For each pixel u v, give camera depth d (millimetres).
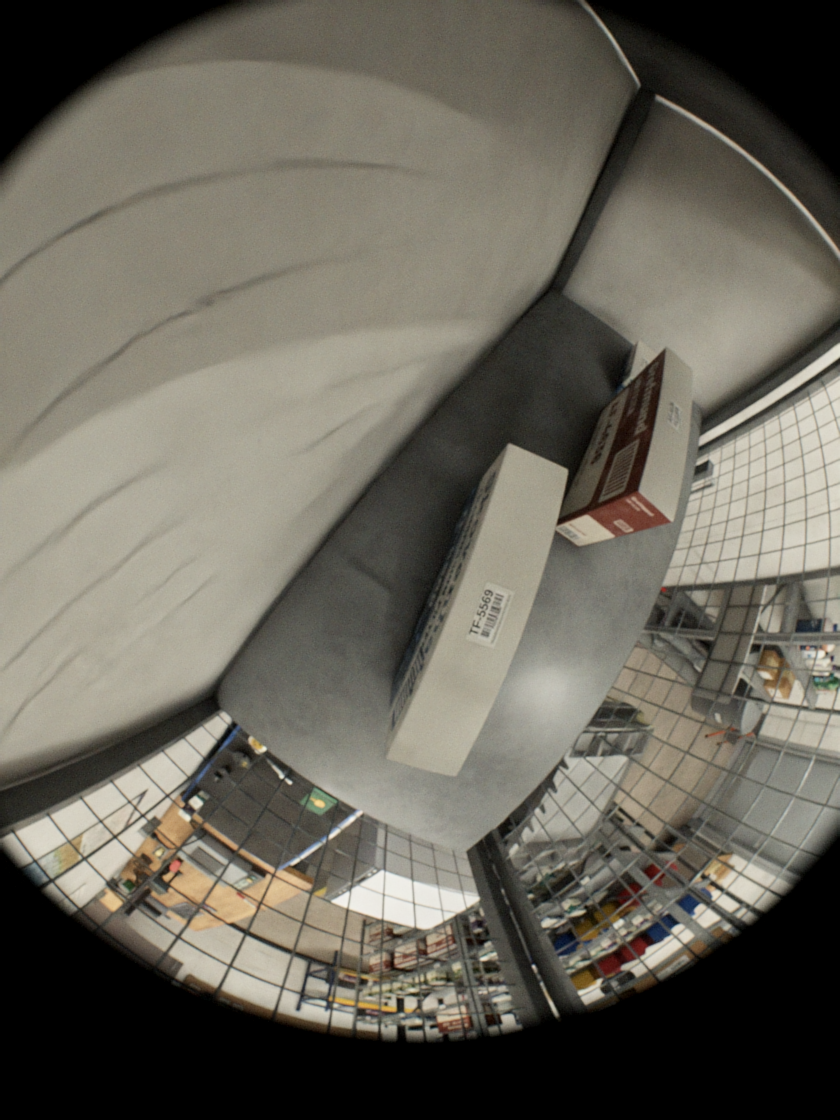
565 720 376
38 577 65
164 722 240
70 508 76
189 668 268
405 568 430
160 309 73
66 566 82
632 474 280
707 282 333
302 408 206
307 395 201
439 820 322
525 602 231
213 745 641
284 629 398
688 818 1102
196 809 492
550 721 376
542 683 393
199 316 91
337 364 206
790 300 182
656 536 460
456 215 170
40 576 66
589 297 603
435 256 197
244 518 226
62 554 78
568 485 475
